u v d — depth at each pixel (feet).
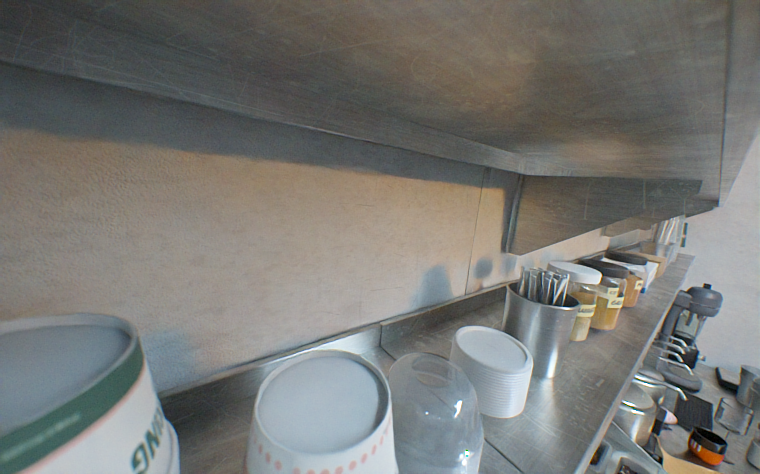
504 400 0.976
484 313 1.836
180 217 0.811
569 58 0.536
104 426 0.279
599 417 1.032
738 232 4.923
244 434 0.834
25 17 0.526
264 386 0.512
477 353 1.054
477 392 1.003
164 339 0.847
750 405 3.976
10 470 0.219
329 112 0.943
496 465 0.812
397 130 1.143
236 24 0.527
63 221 0.667
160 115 0.739
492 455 0.842
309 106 0.897
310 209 1.064
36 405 0.258
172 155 0.772
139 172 0.736
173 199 0.793
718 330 5.143
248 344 1.016
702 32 0.423
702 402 4.178
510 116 0.963
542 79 0.642
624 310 2.125
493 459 0.829
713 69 0.527
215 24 0.535
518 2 0.395
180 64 0.679
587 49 0.499
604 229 3.991
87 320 0.391
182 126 0.773
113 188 0.711
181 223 0.816
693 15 0.388
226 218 0.888
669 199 1.403
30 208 0.632
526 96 0.759
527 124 1.046
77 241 0.689
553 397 1.114
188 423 0.852
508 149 1.647
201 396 0.874
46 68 0.553
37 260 0.654
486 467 0.803
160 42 0.637
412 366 1.224
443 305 1.637
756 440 3.264
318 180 1.061
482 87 0.724
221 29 0.551
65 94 0.631
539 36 0.473
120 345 0.352
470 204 1.735
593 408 1.075
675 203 3.303
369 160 1.190
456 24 0.461
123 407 0.302
